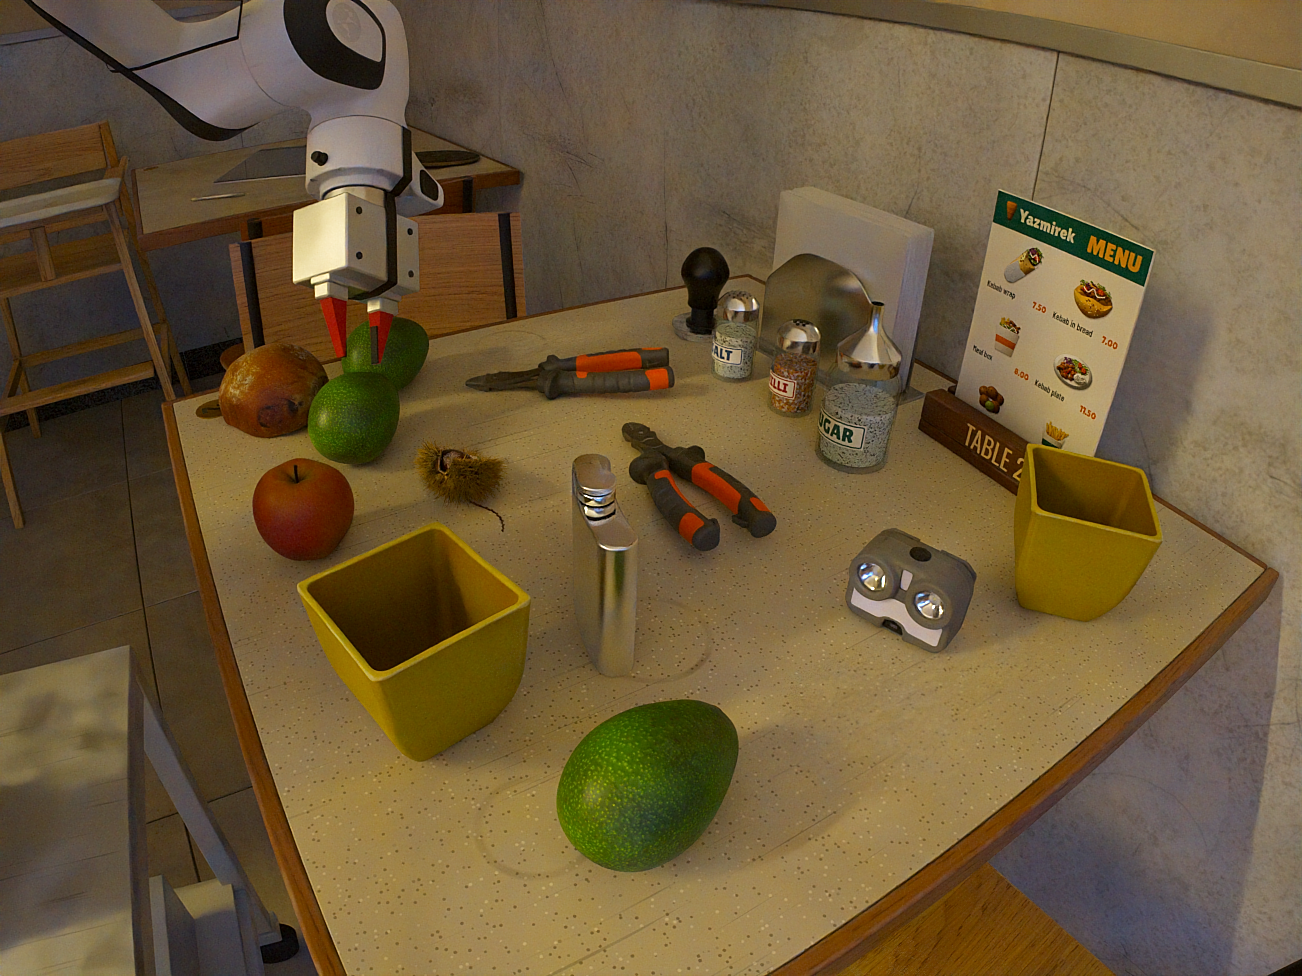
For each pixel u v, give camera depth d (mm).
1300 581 563
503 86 1541
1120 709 456
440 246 1102
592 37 1229
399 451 675
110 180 1617
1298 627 571
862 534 598
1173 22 524
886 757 430
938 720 452
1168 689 472
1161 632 510
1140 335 642
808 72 880
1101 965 594
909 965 610
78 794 555
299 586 398
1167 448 648
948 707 460
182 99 573
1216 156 533
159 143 2053
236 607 512
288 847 371
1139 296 521
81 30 464
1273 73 470
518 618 393
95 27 466
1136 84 569
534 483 641
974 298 790
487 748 431
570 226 1470
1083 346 576
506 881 365
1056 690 469
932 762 427
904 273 691
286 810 389
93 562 1694
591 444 692
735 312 753
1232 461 596
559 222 1502
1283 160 490
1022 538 495
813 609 529
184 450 670
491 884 363
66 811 541
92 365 2248
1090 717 450
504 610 388
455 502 617
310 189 649
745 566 564
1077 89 617
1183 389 620
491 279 1132
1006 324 639
